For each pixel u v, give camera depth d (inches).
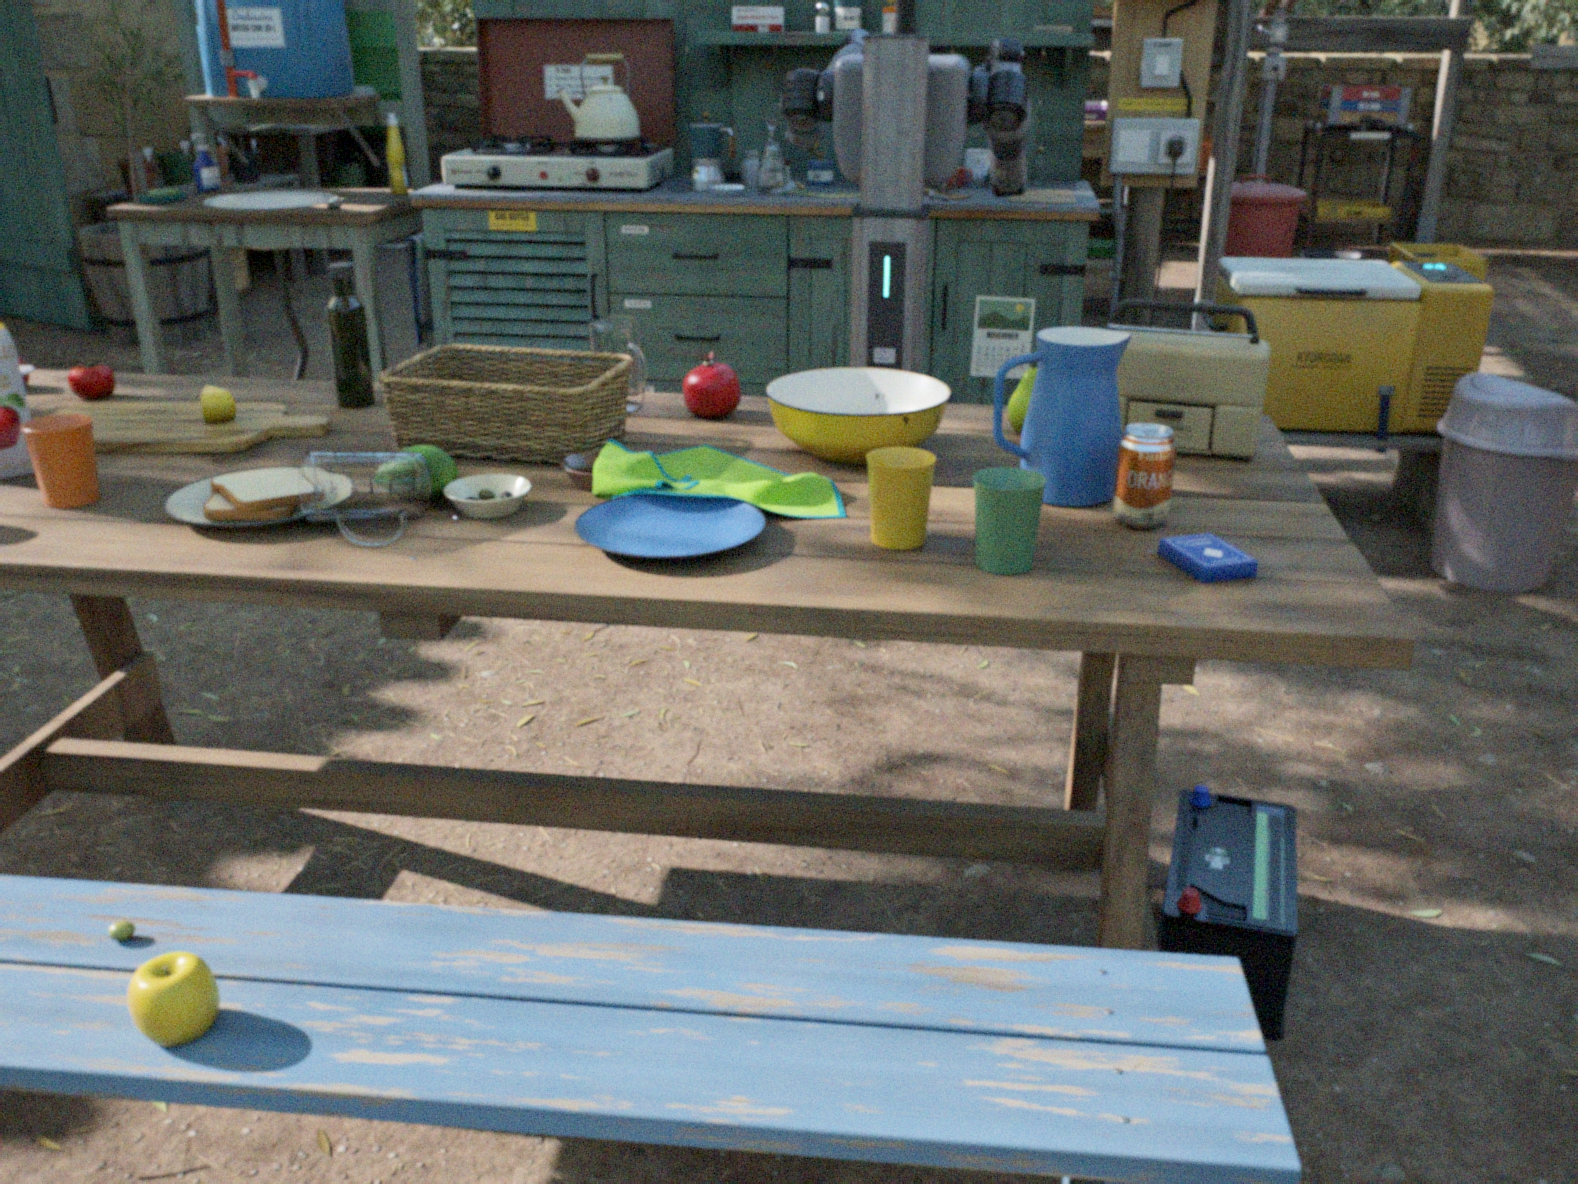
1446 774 104.06
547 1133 48.18
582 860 93.37
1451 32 314.90
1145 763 64.06
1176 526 65.82
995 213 140.11
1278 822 84.74
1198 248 328.04
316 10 153.58
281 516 65.68
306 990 53.42
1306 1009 79.71
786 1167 68.74
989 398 148.06
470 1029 51.41
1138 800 64.42
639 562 61.44
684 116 161.18
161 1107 72.30
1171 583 59.34
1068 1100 48.14
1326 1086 74.05
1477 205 334.04
